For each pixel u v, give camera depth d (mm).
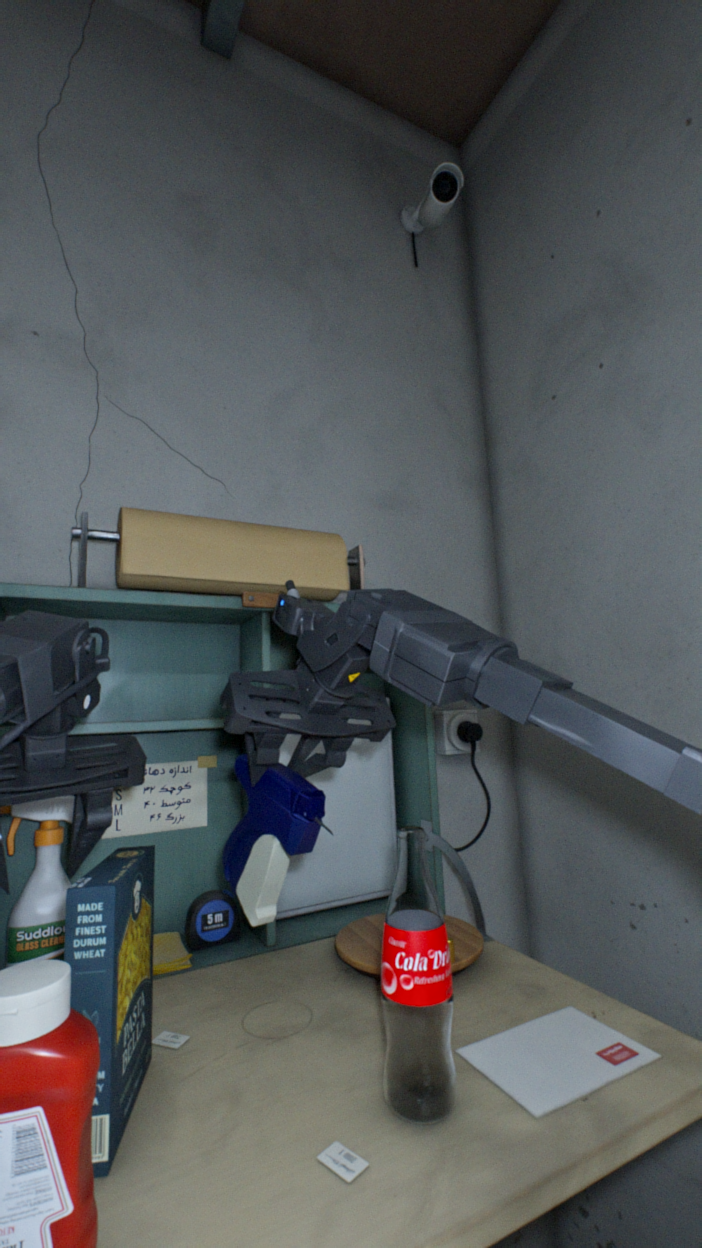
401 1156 390
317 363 1109
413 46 1197
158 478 924
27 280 880
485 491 1262
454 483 1223
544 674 311
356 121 1268
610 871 955
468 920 1057
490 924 1078
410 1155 390
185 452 953
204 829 855
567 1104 434
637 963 904
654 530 906
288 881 860
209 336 1010
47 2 972
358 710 477
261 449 1020
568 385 1076
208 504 956
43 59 952
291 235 1131
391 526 1126
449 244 1343
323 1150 398
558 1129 409
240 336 1039
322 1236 332
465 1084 462
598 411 1012
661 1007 866
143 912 494
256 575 811
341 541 901
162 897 813
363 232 1222
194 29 1105
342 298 1165
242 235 1077
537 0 1128
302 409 1075
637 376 944
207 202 1054
